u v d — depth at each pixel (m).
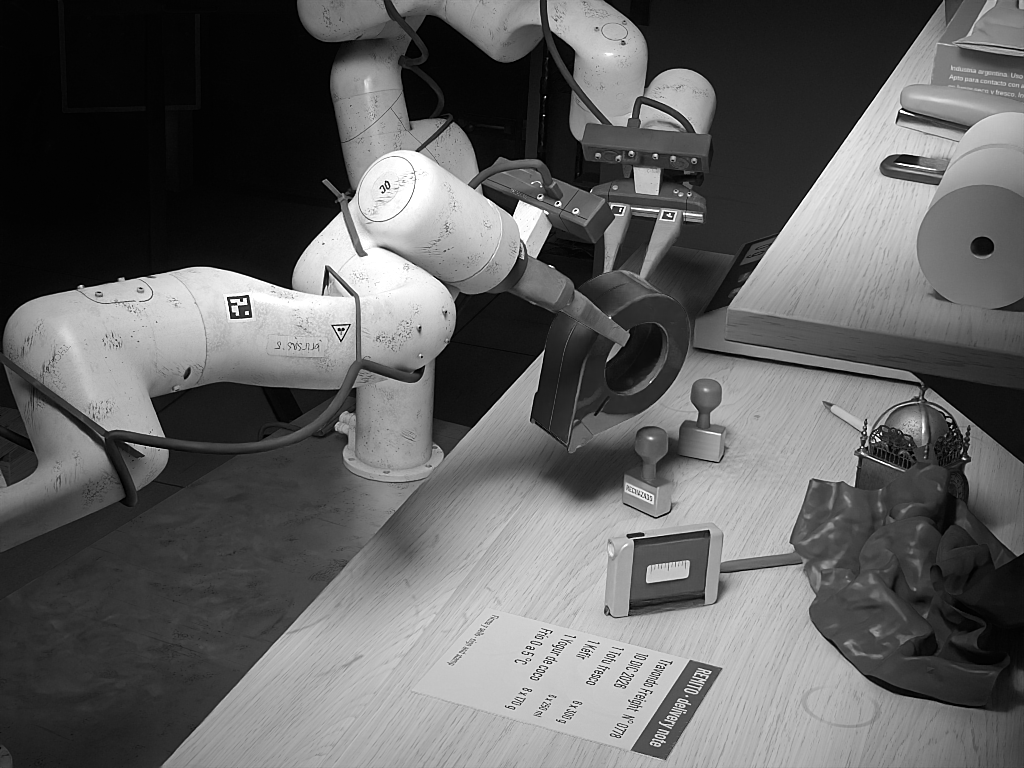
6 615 1.930
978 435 1.999
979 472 1.911
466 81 5.418
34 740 1.725
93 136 5.416
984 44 1.277
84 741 1.728
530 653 1.531
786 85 3.759
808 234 1.095
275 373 1.350
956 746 1.439
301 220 5.539
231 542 2.105
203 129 5.732
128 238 5.302
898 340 0.951
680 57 3.829
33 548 3.579
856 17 3.657
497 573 1.657
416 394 2.251
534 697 1.469
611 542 1.578
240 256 5.211
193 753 1.376
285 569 2.053
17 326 1.254
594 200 1.523
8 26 5.721
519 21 1.960
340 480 2.267
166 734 1.746
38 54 5.330
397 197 1.414
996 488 1.877
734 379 2.109
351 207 1.442
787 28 3.719
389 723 1.426
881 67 3.669
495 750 1.400
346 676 1.485
